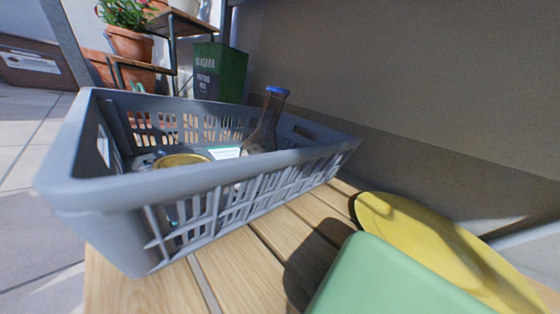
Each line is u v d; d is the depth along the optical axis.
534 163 0.242
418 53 0.299
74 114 0.121
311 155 0.187
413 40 0.299
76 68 0.451
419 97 0.313
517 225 0.268
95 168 0.101
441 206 0.332
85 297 0.123
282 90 0.161
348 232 0.251
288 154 0.147
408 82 0.319
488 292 0.196
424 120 0.317
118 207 0.073
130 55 0.655
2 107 0.730
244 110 0.397
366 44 0.352
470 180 0.293
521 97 0.235
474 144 0.279
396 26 0.311
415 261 0.147
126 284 0.135
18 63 0.979
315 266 0.187
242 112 0.398
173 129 0.318
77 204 0.062
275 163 0.142
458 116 0.284
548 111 0.223
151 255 0.120
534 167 0.242
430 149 0.321
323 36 0.413
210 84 0.539
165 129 0.308
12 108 0.743
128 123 0.264
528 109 0.234
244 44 0.636
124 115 0.254
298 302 0.151
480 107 0.264
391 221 0.294
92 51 1.117
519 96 0.236
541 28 0.212
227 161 0.106
